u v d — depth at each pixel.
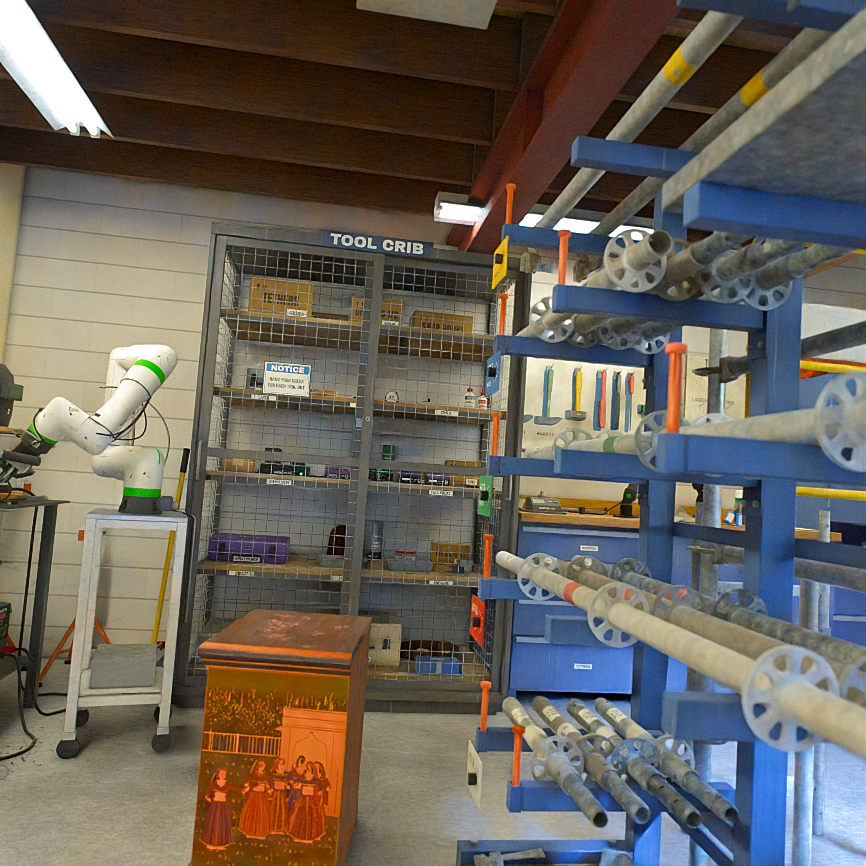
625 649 3.310
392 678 3.129
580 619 1.370
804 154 0.826
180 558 2.493
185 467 3.322
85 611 2.377
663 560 1.924
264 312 3.284
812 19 0.974
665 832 2.119
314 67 2.727
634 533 3.325
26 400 3.559
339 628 1.902
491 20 2.411
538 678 3.242
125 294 3.660
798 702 0.778
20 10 2.109
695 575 2.170
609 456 1.395
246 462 3.131
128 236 3.680
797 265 1.243
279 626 1.876
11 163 3.346
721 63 2.482
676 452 0.889
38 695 2.927
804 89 0.709
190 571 2.671
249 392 3.115
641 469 1.403
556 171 2.369
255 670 1.648
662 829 2.137
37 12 2.195
